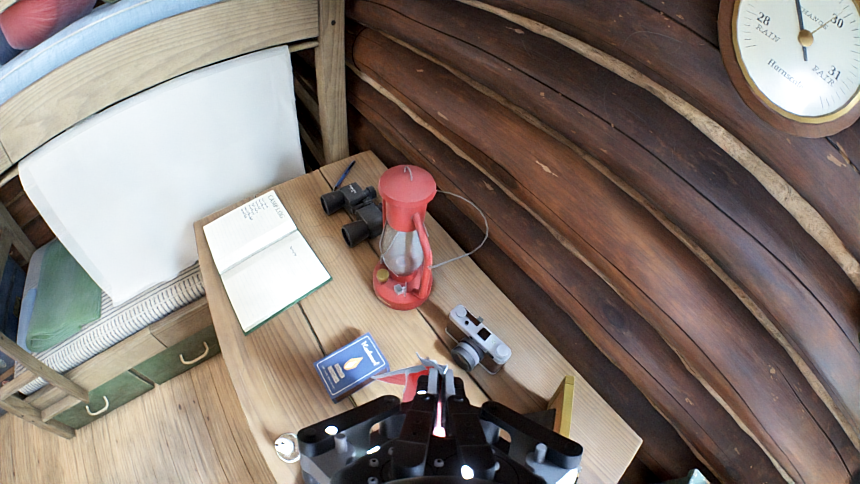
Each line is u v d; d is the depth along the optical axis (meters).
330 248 0.697
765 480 0.294
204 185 1.267
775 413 0.271
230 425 0.998
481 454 0.099
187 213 1.129
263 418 0.429
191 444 0.879
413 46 0.715
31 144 0.274
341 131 0.978
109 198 1.121
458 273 0.712
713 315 0.352
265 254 0.638
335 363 0.495
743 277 0.301
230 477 0.853
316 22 0.697
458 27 0.534
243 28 0.575
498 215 0.661
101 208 1.109
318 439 0.104
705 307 0.360
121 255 0.879
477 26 0.508
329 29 0.727
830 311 0.198
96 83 0.366
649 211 0.430
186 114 1.287
